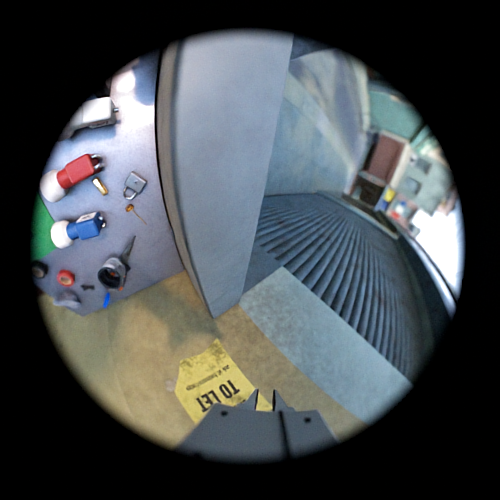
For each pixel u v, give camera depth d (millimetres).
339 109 1295
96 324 204
